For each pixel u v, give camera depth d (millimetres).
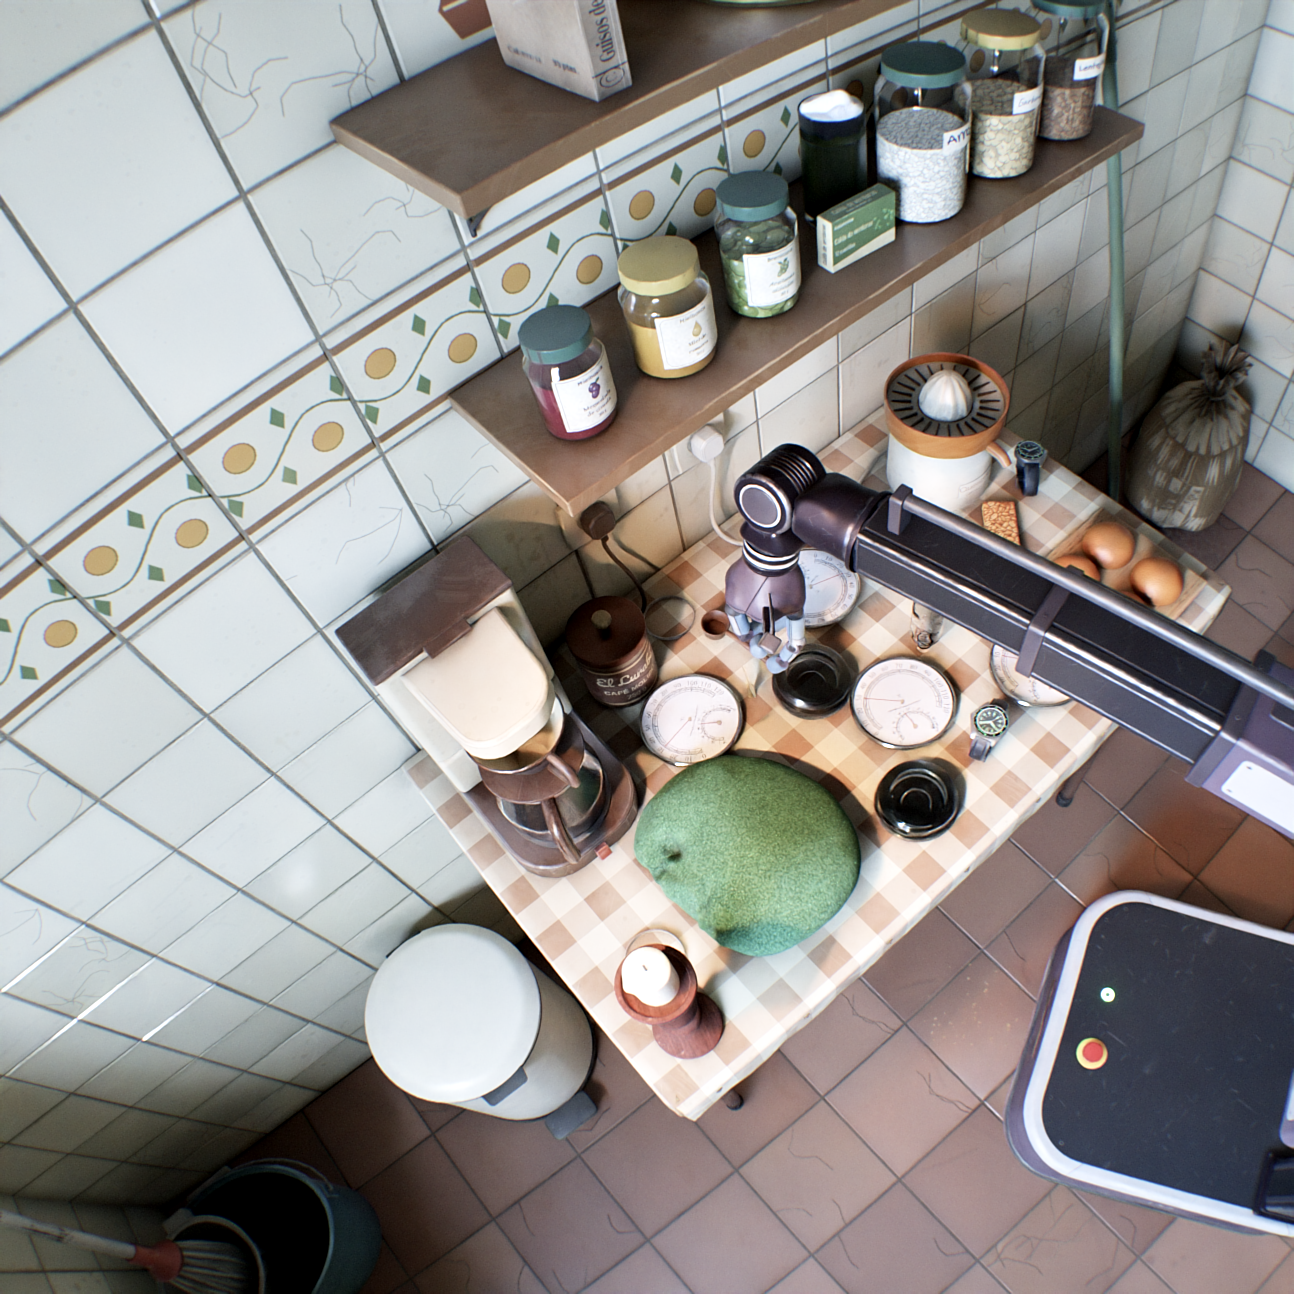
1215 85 1436
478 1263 1539
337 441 851
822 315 871
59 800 888
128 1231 1482
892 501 811
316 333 766
